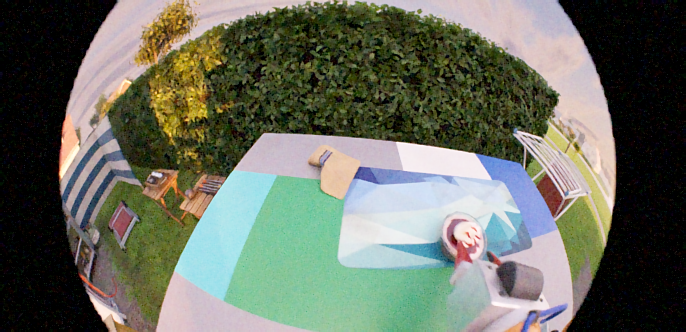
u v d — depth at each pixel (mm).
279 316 207
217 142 1305
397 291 244
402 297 234
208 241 296
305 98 1044
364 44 768
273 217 362
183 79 861
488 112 950
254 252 295
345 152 548
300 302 231
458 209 371
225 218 348
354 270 279
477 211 360
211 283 228
